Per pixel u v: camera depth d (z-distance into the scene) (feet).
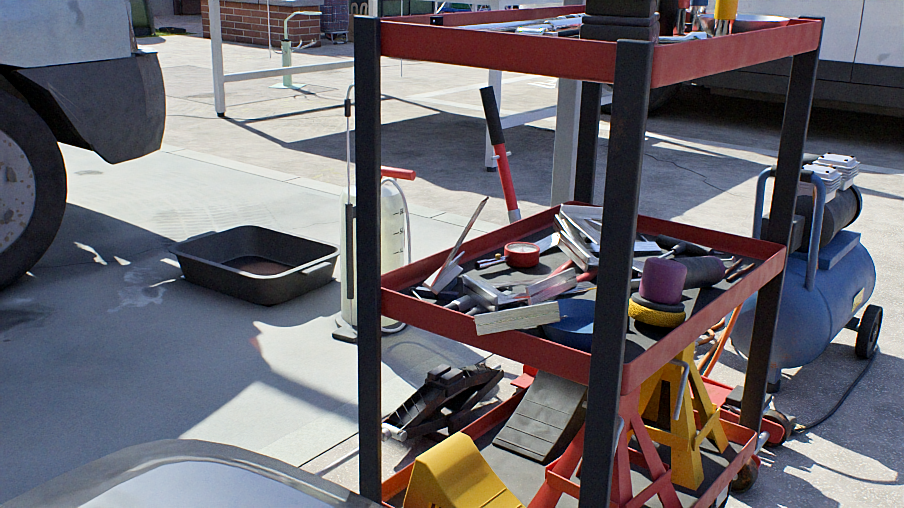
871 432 5.928
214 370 6.525
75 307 7.564
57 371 6.442
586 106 5.029
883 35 13.991
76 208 10.322
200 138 14.156
